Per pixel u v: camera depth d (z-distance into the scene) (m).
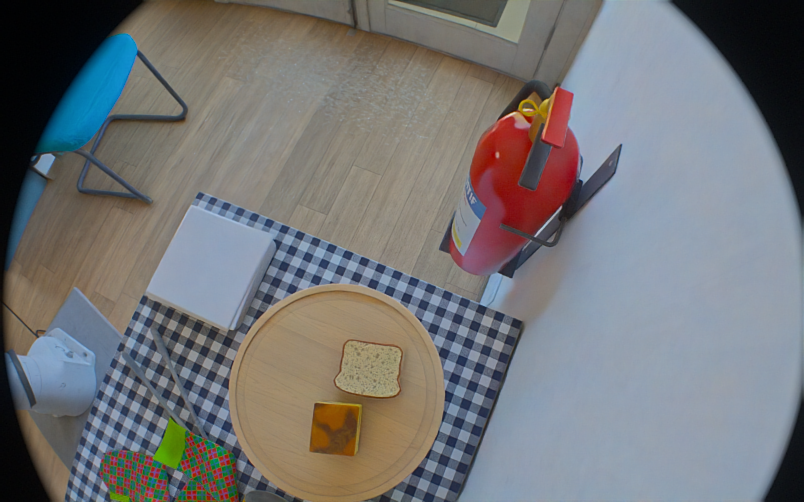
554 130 0.340
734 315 0.163
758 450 0.119
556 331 0.419
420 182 1.419
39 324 1.305
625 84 0.499
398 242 1.371
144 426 0.529
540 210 0.490
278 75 1.527
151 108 1.503
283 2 1.557
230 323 0.528
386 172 1.428
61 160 1.461
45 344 0.658
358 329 0.484
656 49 0.401
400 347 0.449
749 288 0.158
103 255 1.363
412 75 1.523
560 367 0.365
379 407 0.464
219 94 1.510
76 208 1.407
